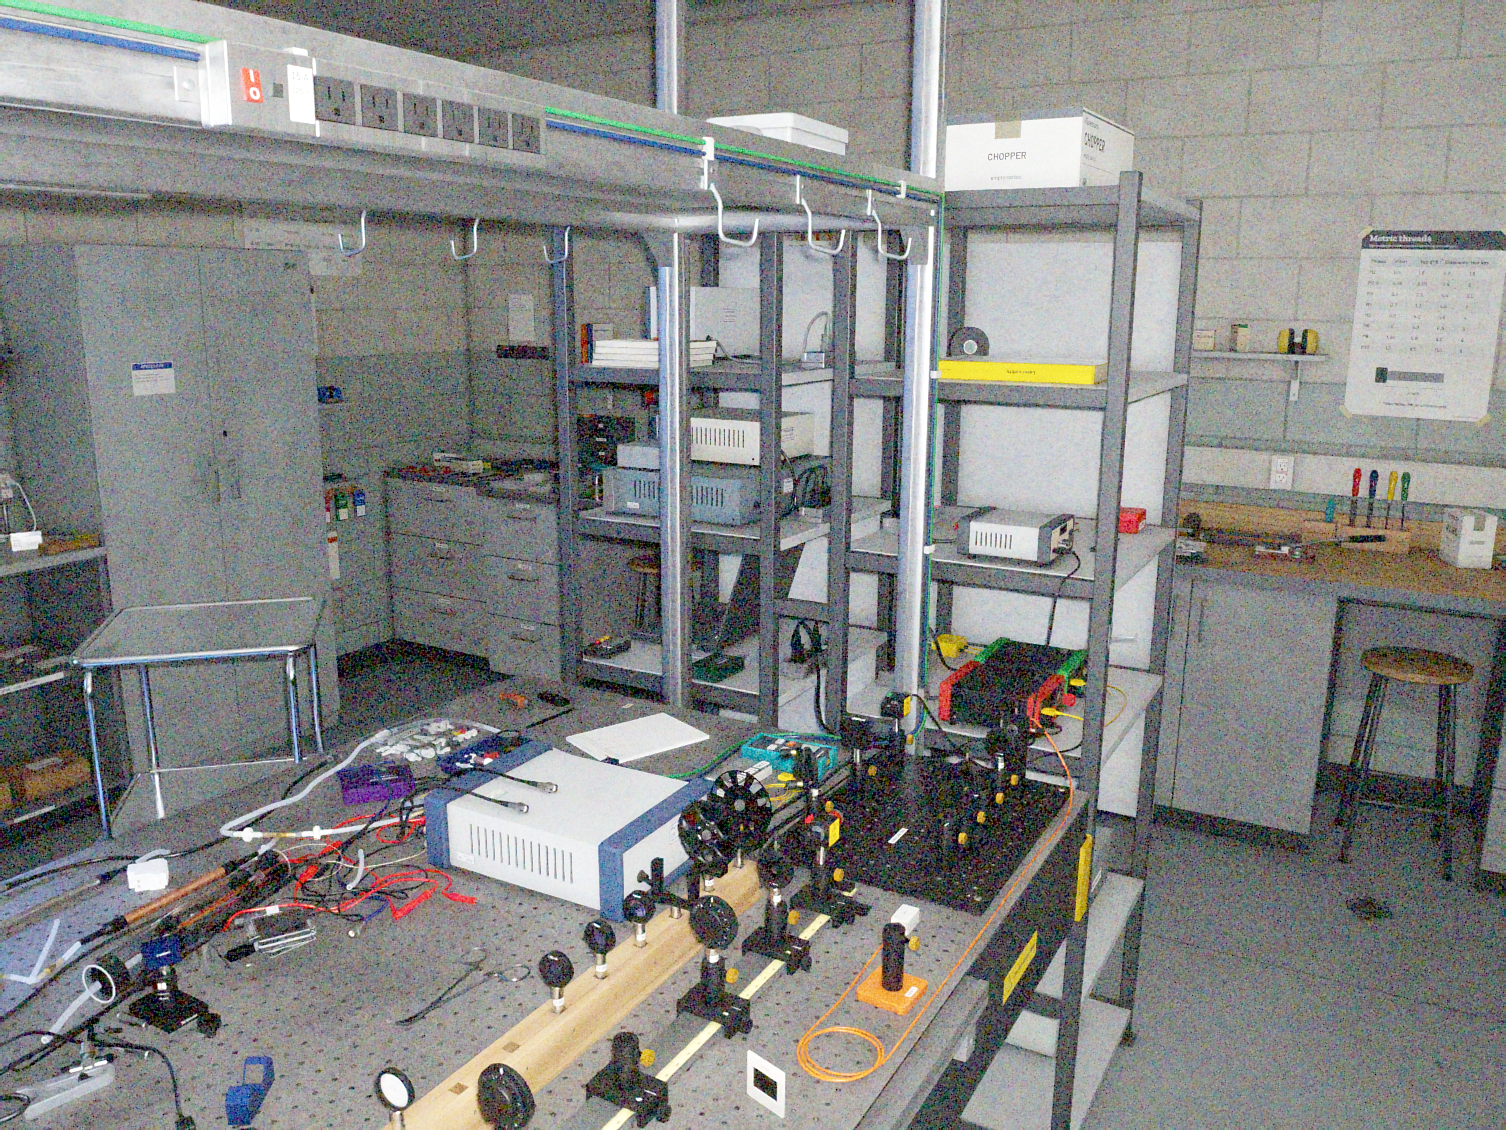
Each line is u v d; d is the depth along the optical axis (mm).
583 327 5082
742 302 2675
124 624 2807
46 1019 1256
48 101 674
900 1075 1188
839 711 2228
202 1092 1146
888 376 2135
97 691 3832
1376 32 3584
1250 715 3520
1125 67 3975
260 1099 1127
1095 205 1844
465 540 5128
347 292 5016
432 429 5548
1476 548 3474
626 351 2381
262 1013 1278
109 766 3881
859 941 1441
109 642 2659
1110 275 2407
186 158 1279
